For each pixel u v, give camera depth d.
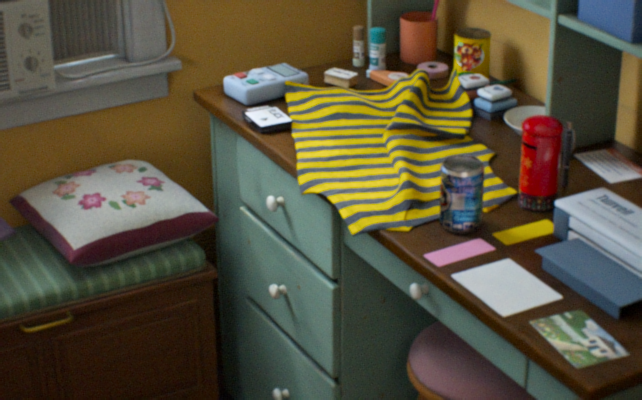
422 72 2.586
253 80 2.576
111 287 2.553
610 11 2.095
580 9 2.173
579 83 2.296
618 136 2.434
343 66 2.777
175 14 2.871
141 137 2.947
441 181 2.031
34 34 2.635
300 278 2.407
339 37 3.111
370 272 2.317
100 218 2.537
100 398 2.637
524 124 2.073
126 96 2.871
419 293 2.006
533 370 1.802
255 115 2.474
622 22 2.070
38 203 2.633
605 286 1.822
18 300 2.465
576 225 1.962
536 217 2.096
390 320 2.386
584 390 1.645
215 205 2.769
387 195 2.167
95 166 2.916
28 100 2.756
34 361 2.528
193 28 2.907
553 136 2.054
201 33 2.922
